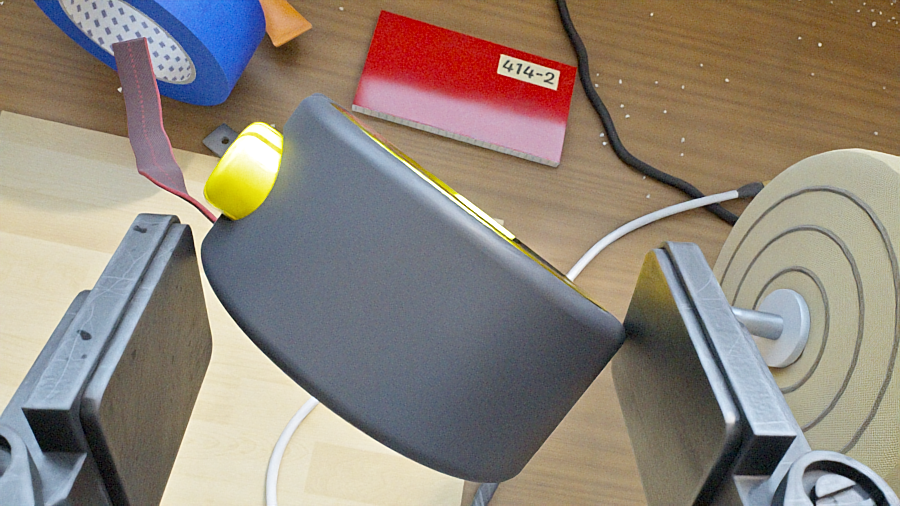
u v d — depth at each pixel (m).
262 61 0.469
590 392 0.441
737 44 0.540
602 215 0.479
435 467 0.095
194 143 0.445
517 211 0.469
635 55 0.521
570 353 0.097
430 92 0.475
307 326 0.090
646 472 0.106
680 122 0.511
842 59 0.554
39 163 0.423
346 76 0.476
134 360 0.086
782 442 0.079
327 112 0.098
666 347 0.100
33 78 0.439
